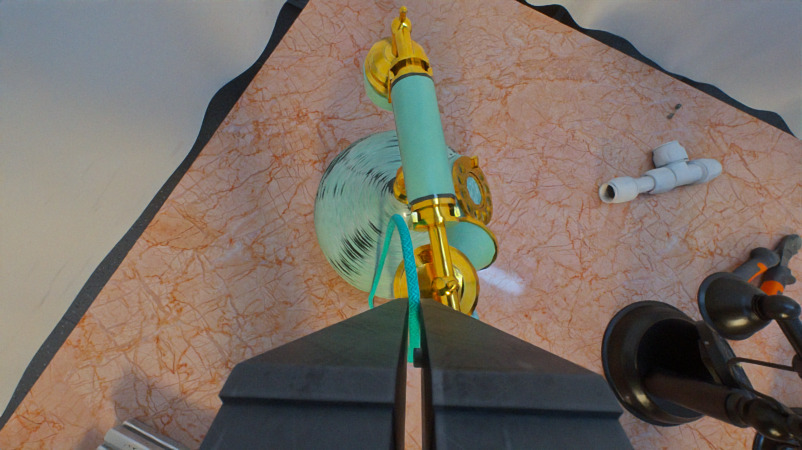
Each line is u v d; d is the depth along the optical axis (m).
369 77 0.246
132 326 0.360
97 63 0.266
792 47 0.409
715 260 0.435
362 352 0.052
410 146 0.185
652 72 0.492
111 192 0.336
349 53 0.455
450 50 0.470
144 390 0.348
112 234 0.364
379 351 0.053
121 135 0.315
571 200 0.436
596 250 0.424
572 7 0.493
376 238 0.312
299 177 0.411
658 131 0.470
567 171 0.445
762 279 0.435
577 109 0.467
